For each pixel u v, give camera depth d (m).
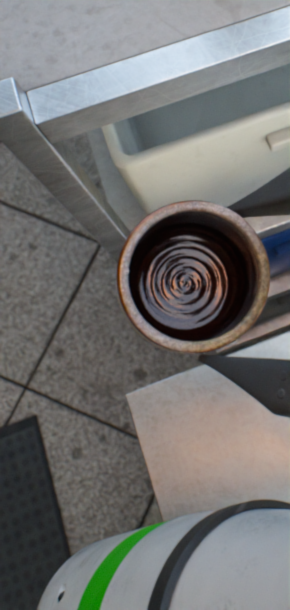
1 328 1.648
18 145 0.424
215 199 0.719
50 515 1.498
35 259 1.707
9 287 1.683
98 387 1.599
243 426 0.729
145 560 0.333
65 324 1.651
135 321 0.370
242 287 0.446
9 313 1.660
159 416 0.733
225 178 0.676
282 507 0.345
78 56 0.426
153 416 0.733
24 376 1.608
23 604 1.439
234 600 0.267
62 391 1.597
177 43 0.428
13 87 0.396
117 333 1.642
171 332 0.433
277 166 0.699
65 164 0.469
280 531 0.285
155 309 0.436
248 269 0.428
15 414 1.578
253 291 0.410
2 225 1.739
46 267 1.699
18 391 1.596
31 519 1.495
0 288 1.682
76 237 1.726
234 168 0.661
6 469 1.531
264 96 0.835
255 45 0.428
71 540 1.486
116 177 0.808
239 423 0.730
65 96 0.416
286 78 0.844
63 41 0.430
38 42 0.430
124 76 0.421
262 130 0.606
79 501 1.513
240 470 0.714
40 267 1.700
